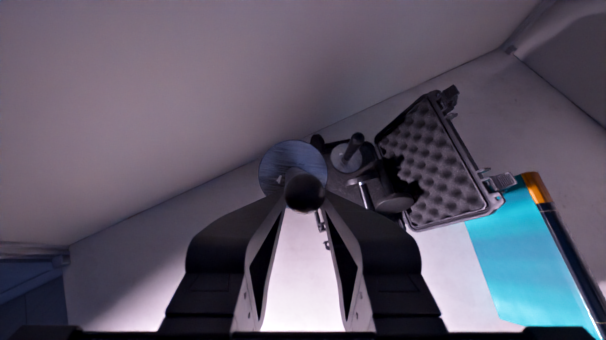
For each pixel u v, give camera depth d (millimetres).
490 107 597
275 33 275
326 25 303
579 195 504
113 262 434
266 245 111
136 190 402
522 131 569
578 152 548
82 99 231
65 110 232
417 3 352
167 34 219
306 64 346
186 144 365
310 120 497
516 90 622
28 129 230
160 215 471
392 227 80
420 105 362
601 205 496
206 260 68
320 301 415
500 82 633
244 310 70
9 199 289
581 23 535
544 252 323
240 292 65
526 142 557
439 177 339
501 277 394
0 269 801
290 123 467
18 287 969
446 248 455
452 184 321
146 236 454
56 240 411
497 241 395
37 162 265
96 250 442
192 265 68
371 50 395
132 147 316
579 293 288
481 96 612
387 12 337
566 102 608
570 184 515
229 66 283
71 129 251
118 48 209
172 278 425
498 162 534
